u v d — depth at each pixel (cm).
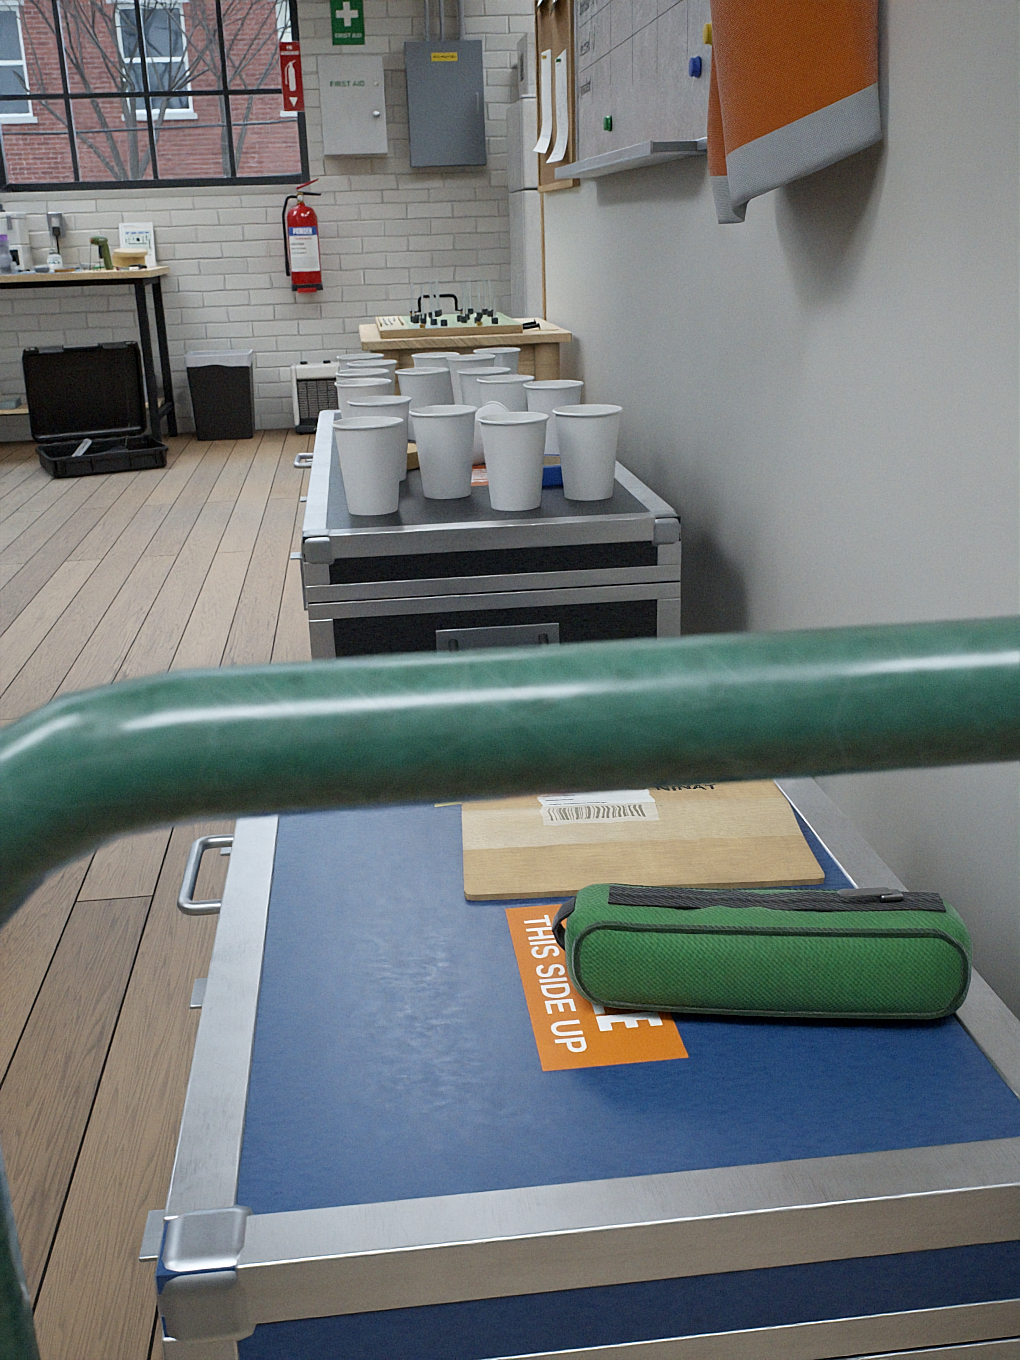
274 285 652.9
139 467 565.8
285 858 85.1
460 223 653.3
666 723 23.5
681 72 180.3
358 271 655.2
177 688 23.2
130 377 592.5
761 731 23.7
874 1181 54.8
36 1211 136.5
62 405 583.9
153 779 22.7
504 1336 54.2
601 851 83.4
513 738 23.3
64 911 197.2
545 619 162.5
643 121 204.7
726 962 64.4
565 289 296.8
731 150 121.5
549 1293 53.7
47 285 581.9
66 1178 141.1
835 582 137.3
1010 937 103.6
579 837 85.1
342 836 87.9
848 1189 54.4
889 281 118.5
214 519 464.9
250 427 642.1
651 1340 55.0
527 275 596.5
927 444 112.8
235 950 74.1
